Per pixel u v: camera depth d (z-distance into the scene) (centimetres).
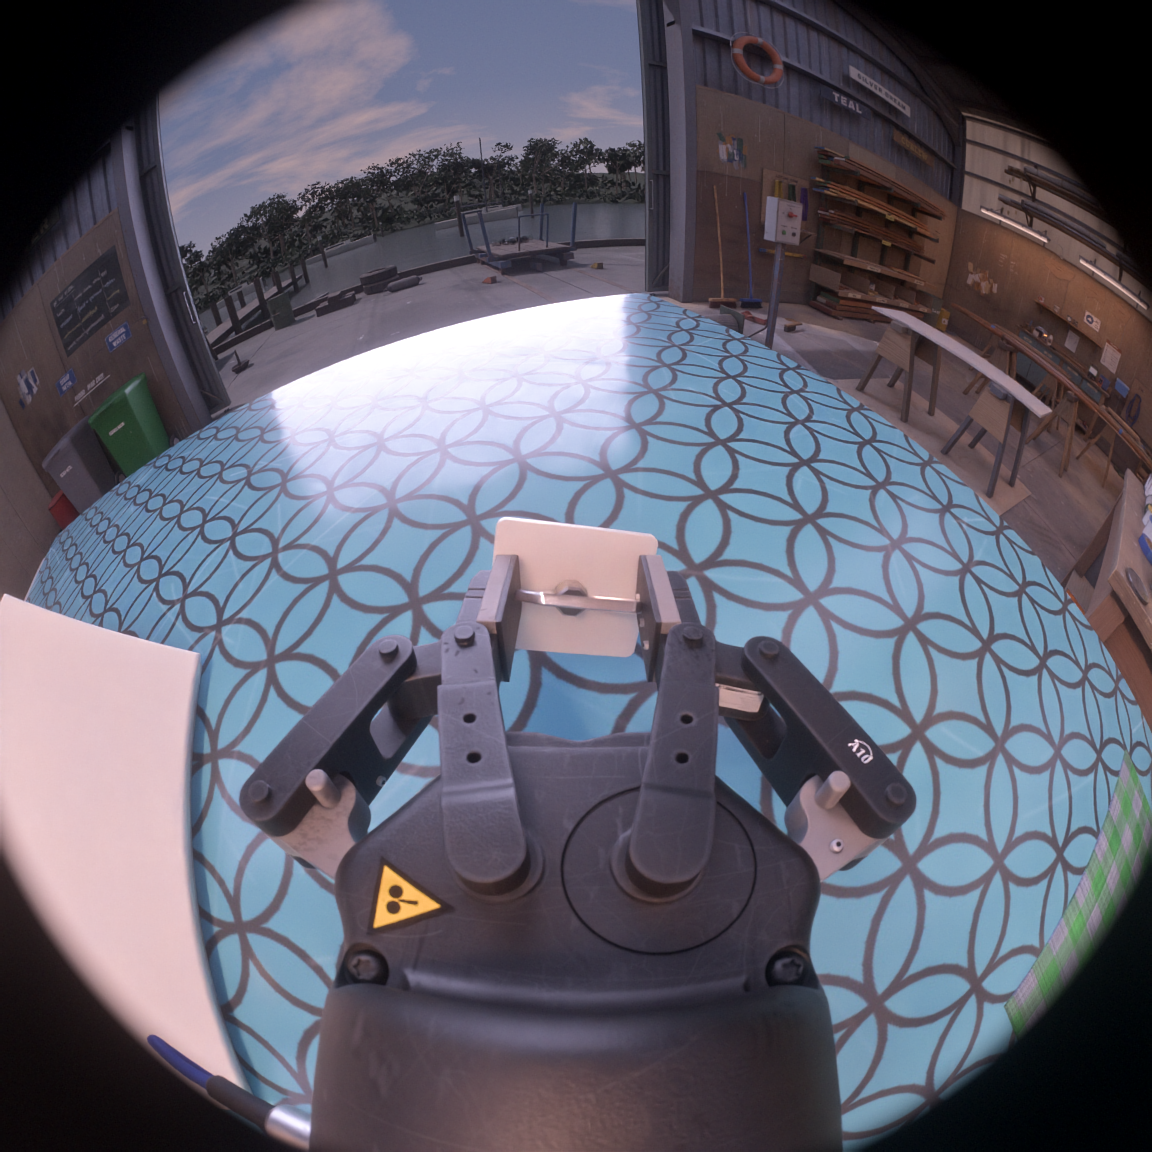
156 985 5.6
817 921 12.8
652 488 31.4
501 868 5.1
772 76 172.7
